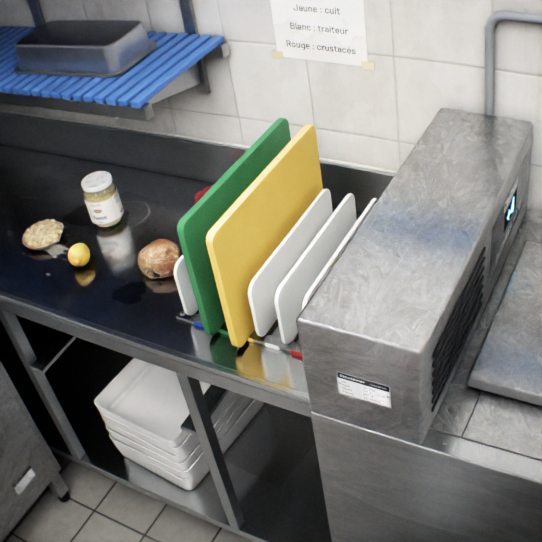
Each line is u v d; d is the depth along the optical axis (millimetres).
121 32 1542
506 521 1136
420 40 1410
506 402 1154
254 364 1431
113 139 2008
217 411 2030
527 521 1109
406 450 1139
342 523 1395
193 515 2017
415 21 1388
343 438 1200
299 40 1542
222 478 1777
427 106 1499
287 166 1460
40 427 2296
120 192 1961
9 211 1973
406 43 1429
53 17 1838
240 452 2132
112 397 2080
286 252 1476
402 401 1065
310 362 1111
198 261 1381
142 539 2168
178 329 1533
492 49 1328
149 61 1558
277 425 2190
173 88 1645
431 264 1111
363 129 1615
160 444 1935
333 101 1605
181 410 2043
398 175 1299
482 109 1441
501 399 1160
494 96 1409
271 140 1522
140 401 2086
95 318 1592
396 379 1040
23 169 2139
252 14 1556
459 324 1150
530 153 1419
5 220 1942
